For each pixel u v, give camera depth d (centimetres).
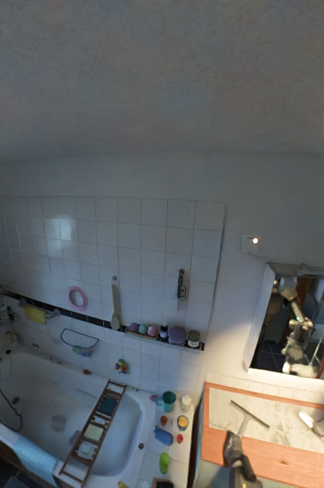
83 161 108.3
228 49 21.4
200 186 93.0
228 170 87.2
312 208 80.0
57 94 34.0
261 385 110.3
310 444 81.9
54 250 131.2
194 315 111.1
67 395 162.9
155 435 109.2
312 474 70.4
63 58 23.6
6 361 161.5
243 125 49.5
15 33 18.6
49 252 133.3
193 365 121.4
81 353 133.5
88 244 120.7
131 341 131.7
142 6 16.0
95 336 141.8
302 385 102.8
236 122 47.6
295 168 78.2
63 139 69.2
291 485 68.8
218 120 47.3
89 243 120.2
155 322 120.9
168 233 103.0
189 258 103.0
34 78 28.0
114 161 102.8
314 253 84.2
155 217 102.9
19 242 141.1
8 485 107.5
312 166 75.9
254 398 108.8
